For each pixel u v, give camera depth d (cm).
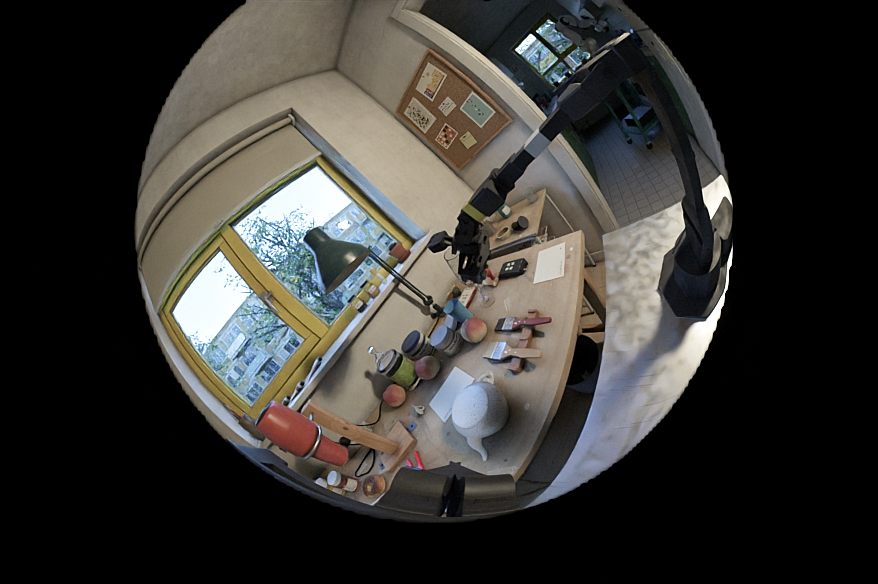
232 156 70.4
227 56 38.4
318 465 35.5
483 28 198.8
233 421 28.8
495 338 50.4
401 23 74.2
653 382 13.3
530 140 22.1
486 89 84.6
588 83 12.5
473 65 77.5
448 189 124.4
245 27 32.0
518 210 110.7
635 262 33.4
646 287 27.2
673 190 79.4
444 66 84.4
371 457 36.0
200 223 54.0
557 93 276.5
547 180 101.1
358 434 32.4
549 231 123.1
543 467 38.9
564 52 220.0
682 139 10.1
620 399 16.6
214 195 60.9
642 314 24.6
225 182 65.5
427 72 90.8
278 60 70.7
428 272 96.5
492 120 94.0
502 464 19.1
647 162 116.9
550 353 34.0
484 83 82.8
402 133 122.8
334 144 94.7
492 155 109.7
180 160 44.9
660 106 10.6
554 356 32.7
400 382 55.1
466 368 48.9
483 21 180.1
